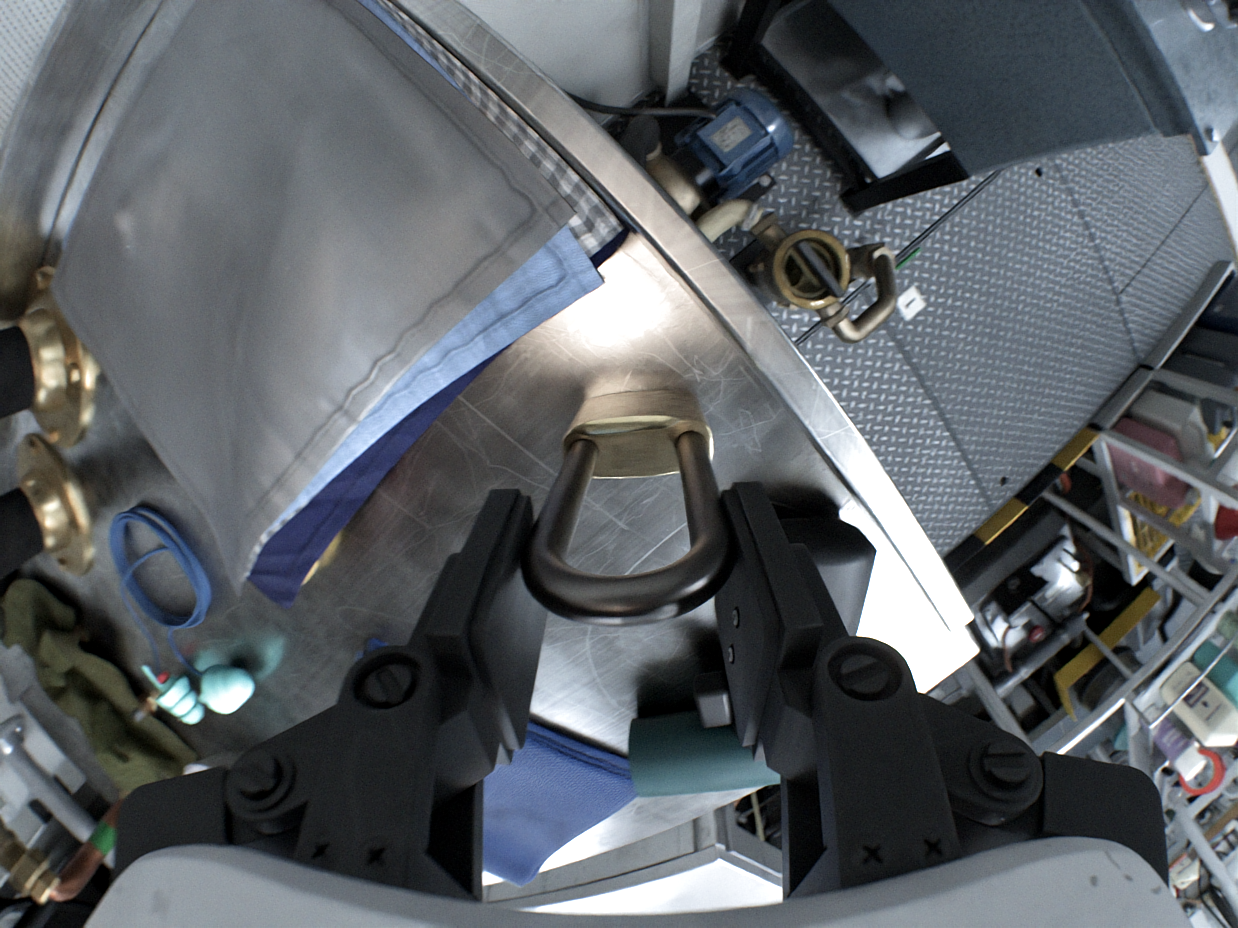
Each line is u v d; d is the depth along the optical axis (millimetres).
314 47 118
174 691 213
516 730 69
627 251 150
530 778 228
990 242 911
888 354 1012
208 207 133
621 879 360
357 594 197
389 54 117
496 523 79
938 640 200
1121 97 219
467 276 148
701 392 164
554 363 162
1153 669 602
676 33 503
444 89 121
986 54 319
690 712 202
